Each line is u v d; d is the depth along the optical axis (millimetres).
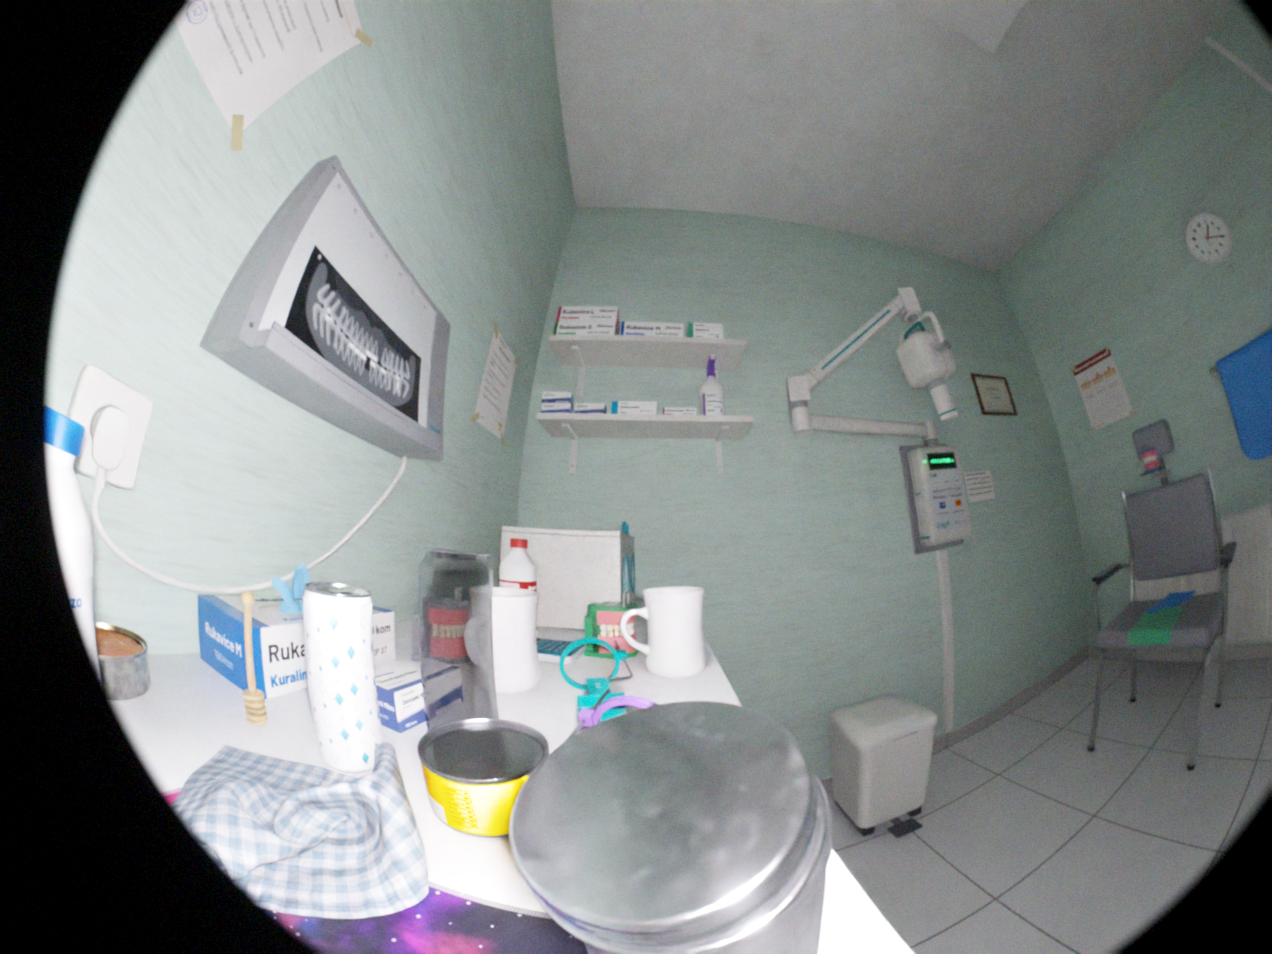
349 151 287
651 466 1290
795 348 1575
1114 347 1298
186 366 113
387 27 226
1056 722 814
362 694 125
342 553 354
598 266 1584
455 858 65
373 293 378
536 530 699
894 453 1464
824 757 961
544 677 365
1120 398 1275
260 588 171
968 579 1299
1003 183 1459
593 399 1347
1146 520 831
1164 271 905
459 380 768
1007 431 1633
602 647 481
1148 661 792
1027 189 1450
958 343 1793
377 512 455
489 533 912
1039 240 1734
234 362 171
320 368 245
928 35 826
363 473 428
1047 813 393
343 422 351
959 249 2021
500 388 1021
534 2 619
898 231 1937
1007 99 991
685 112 1271
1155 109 602
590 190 1629
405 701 178
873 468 1422
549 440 1262
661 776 69
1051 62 725
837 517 1324
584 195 1653
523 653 329
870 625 1182
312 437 317
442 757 116
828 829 56
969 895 250
